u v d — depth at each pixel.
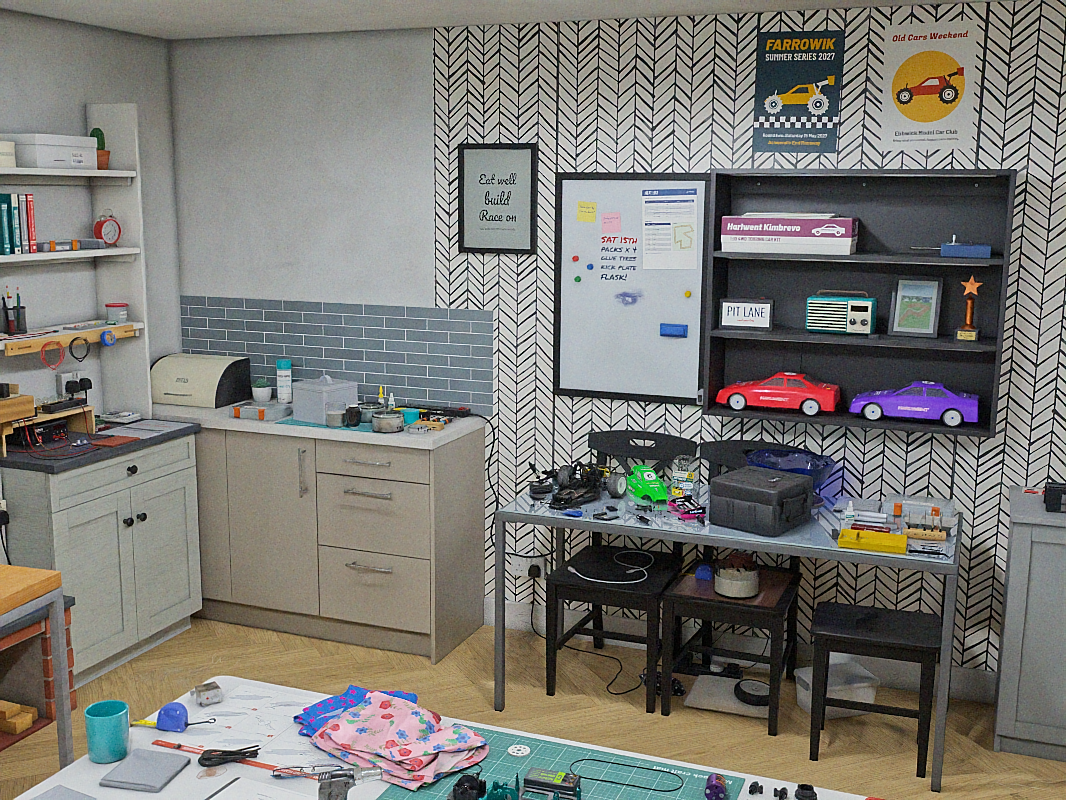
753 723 4.029
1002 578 4.130
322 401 4.548
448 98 4.606
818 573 4.371
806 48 4.079
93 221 4.688
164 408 4.880
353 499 4.511
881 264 4.100
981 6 3.857
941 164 3.981
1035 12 3.801
